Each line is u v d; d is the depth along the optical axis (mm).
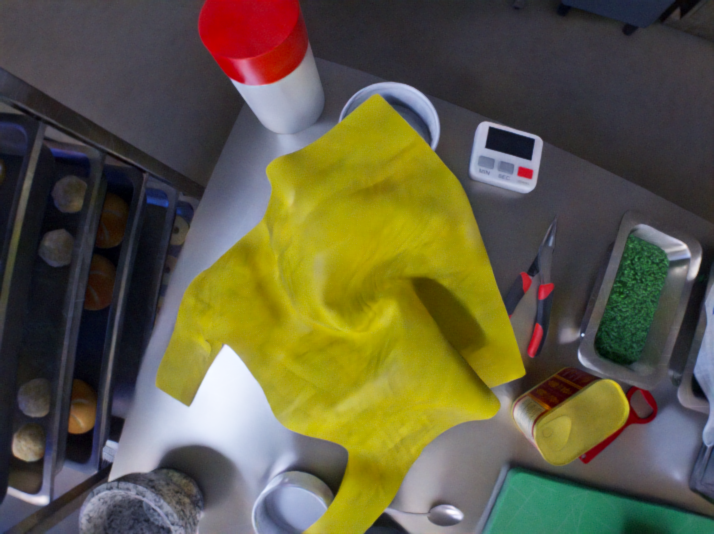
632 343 403
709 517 422
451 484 437
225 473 437
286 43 291
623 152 1360
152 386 441
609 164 1358
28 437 482
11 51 1382
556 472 437
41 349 530
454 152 450
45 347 531
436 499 436
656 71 1373
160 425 439
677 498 435
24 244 398
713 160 1360
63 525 1310
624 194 449
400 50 1374
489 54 1374
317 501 428
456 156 450
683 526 416
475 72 1371
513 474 423
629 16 1248
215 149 1362
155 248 757
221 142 1362
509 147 429
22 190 363
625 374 377
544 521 417
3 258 364
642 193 449
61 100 1372
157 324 444
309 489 393
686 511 424
